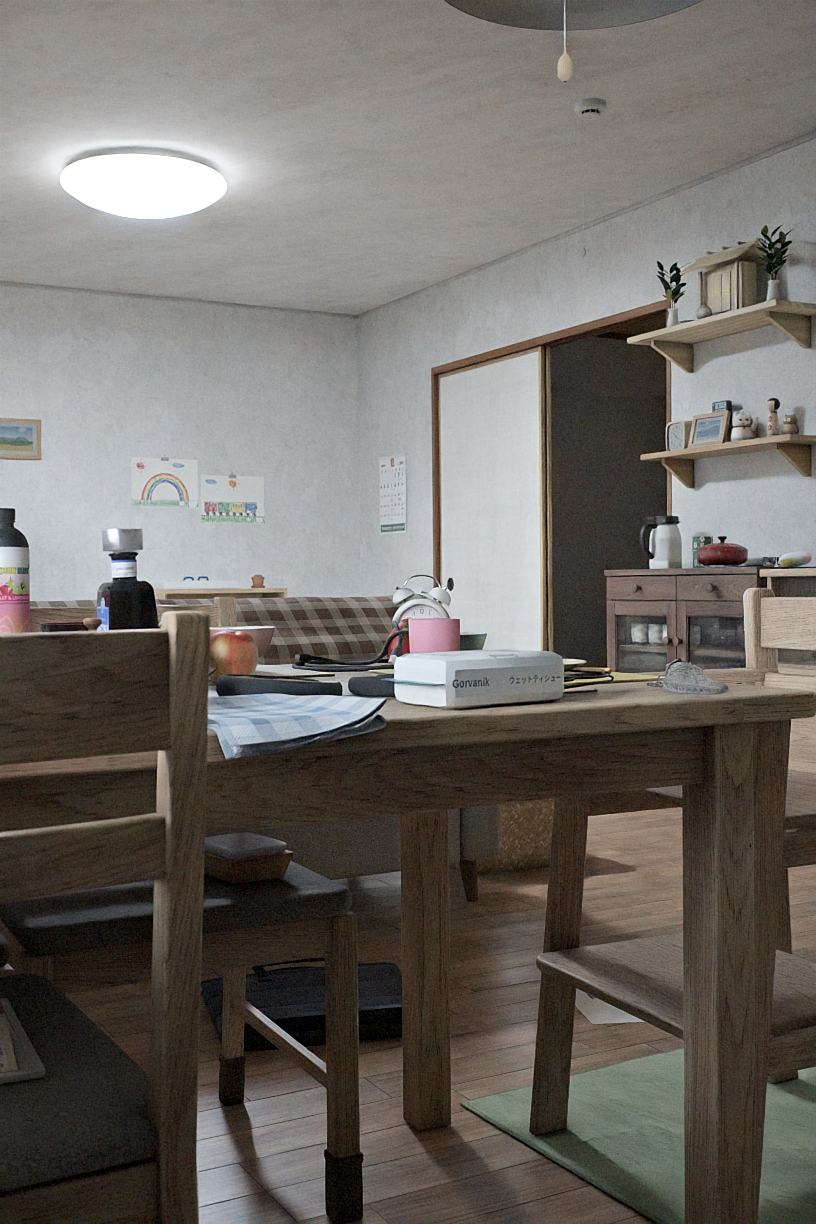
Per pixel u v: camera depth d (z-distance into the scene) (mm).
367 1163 1959
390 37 3869
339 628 3336
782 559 4674
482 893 3652
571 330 6009
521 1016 2615
